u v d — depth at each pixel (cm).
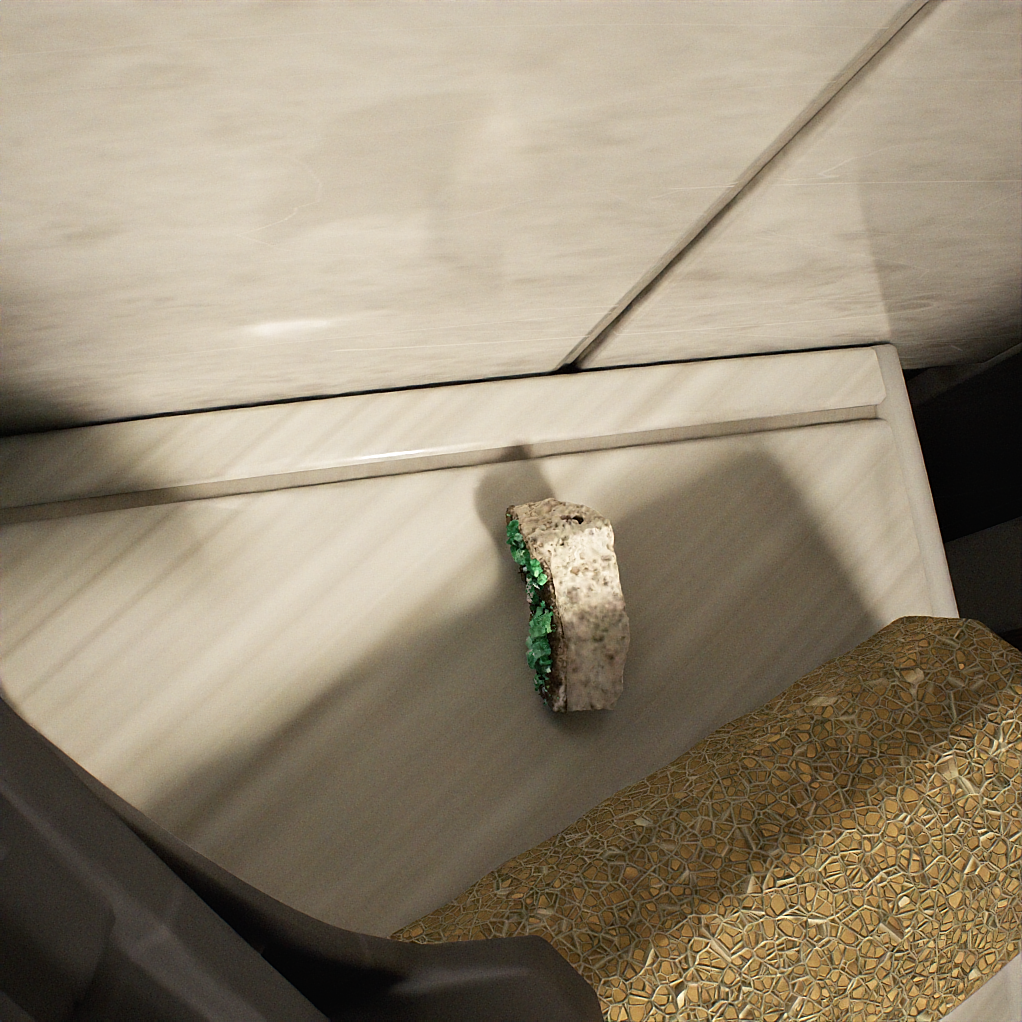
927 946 18.1
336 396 24.2
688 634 24.7
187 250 16.4
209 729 22.0
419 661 23.3
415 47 12.6
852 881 18.1
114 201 14.6
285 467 23.3
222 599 22.6
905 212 19.7
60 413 21.9
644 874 18.4
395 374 23.6
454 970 11.7
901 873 18.2
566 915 18.1
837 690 20.6
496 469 24.4
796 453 26.2
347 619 23.1
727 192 17.8
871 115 16.0
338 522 23.4
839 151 17.0
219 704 22.2
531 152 15.5
